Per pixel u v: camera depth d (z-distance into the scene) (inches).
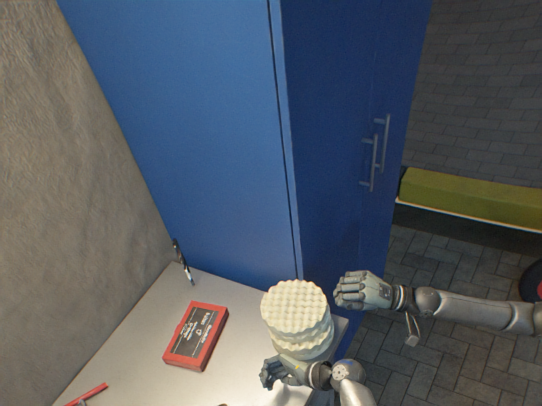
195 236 46.80
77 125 35.71
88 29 32.88
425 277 92.11
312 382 33.74
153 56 31.49
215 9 27.19
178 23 28.93
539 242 94.51
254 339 44.16
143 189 43.82
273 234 40.66
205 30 28.31
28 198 33.94
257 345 43.74
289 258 42.53
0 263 33.66
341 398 31.46
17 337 36.88
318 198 40.27
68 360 42.67
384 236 75.12
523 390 76.86
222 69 29.55
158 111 34.96
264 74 28.40
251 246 43.72
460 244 96.07
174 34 29.56
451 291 89.73
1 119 31.51
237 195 38.54
